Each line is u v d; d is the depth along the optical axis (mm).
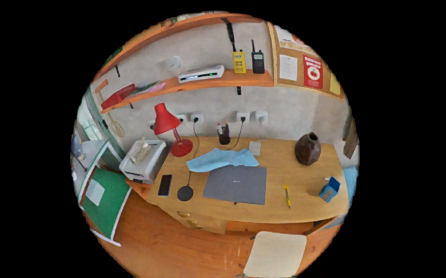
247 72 572
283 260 586
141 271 897
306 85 577
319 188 597
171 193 754
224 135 885
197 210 664
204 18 290
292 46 425
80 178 795
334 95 522
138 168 979
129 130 1235
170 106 935
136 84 811
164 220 1373
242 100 795
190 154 941
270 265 588
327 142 823
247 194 656
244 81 495
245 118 846
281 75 593
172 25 317
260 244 711
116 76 745
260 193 645
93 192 1264
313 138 700
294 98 682
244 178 720
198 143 1003
